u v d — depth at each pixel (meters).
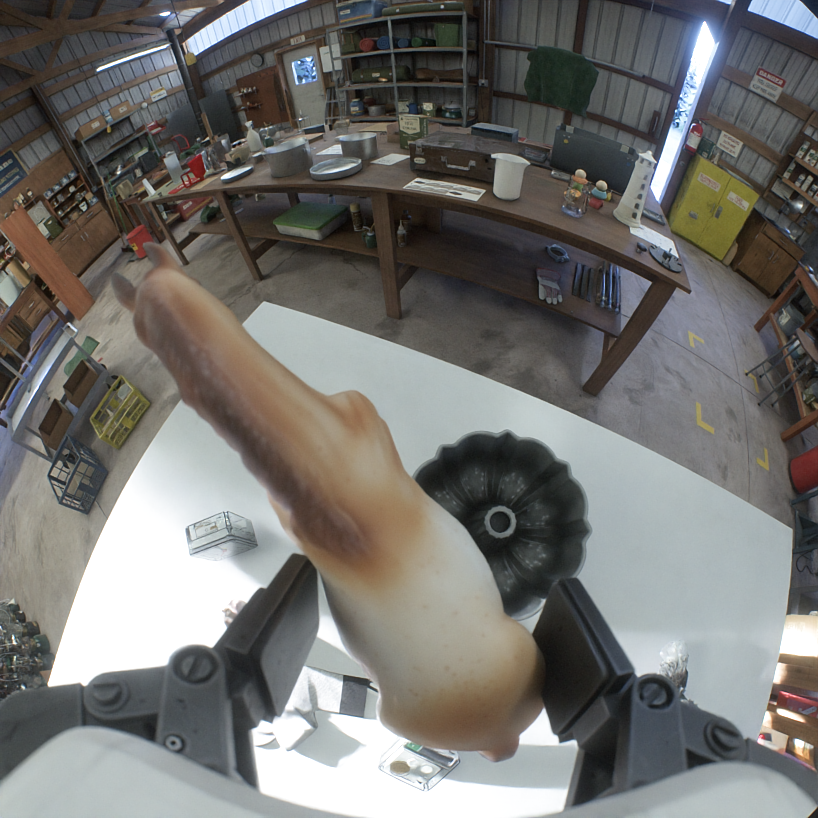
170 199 1.727
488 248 1.732
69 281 2.115
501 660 0.057
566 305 1.470
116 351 2.023
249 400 0.055
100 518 1.331
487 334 1.740
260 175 1.335
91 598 0.397
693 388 1.472
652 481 0.461
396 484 0.074
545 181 1.066
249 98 3.411
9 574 1.036
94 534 1.279
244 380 0.055
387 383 0.598
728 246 1.978
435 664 0.057
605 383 1.387
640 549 0.408
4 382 1.800
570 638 0.057
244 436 0.053
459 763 0.271
